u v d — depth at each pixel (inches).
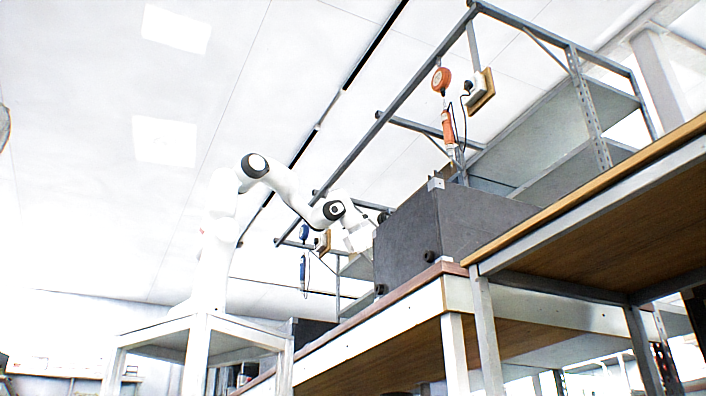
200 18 99.44
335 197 86.82
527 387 301.58
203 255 68.61
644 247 48.03
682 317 71.56
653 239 46.54
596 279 55.03
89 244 186.27
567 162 86.92
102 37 103.06
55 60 108.23
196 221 171.97
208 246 68.54
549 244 47.12
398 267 65.62
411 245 63.84
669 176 34.62
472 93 75.63
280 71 112.26
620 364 234.38
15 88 115.39
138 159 140.26
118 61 108.80
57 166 142.56
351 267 159.43
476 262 50.47
